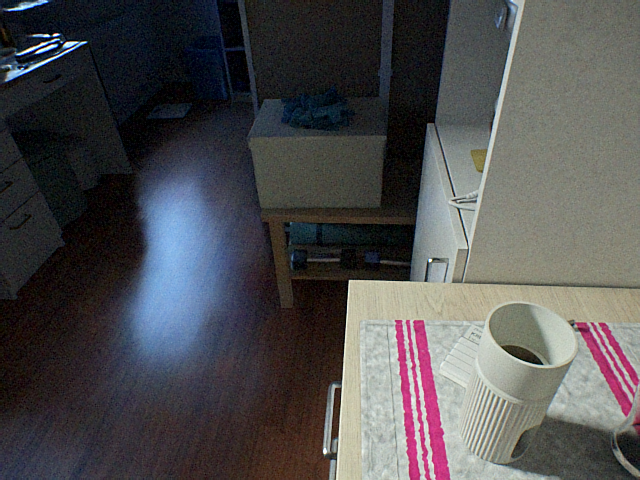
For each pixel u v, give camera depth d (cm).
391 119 165.7
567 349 40.6
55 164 205.8
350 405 54.8
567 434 50.4
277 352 155.5
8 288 178.4
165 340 161.9
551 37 48.3
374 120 136.1
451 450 49.4
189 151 288.6
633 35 47.4
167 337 163.0
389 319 65.8
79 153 239.7
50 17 257.4
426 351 60.4
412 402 54.4
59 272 195.4
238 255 199.9
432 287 70.9
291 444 128.7
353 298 69.7
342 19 145.6
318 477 121.0
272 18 147.3
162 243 209.5
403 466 48.2
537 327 43.9
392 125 167.2
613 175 57.9
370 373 57.9
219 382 146.6
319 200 142.7
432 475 47.4
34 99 187.3
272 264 193.9
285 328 164.2
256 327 165.1
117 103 310.3
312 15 145.6
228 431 132.7
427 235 101.6
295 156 133.1
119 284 187.5
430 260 75.3
